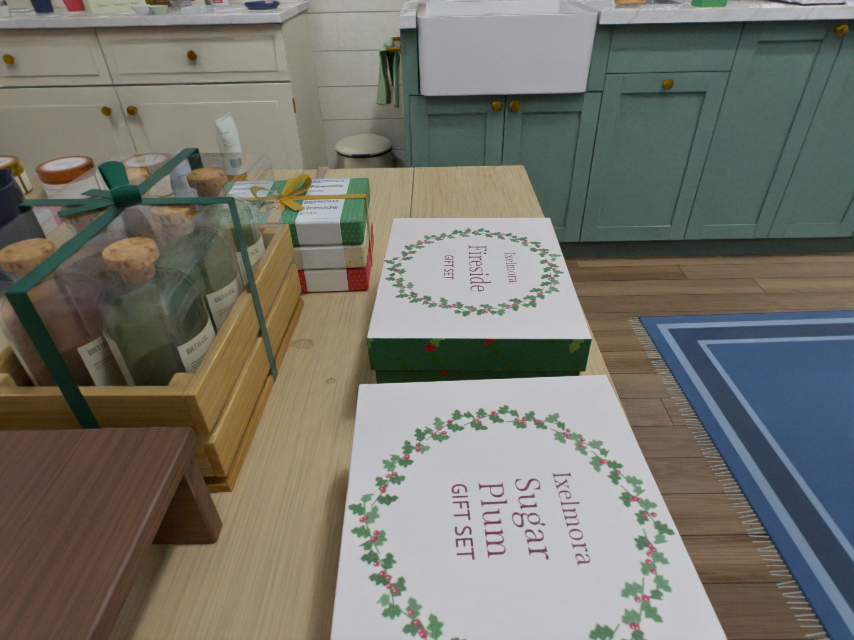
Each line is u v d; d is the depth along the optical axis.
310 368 0.462
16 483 0.263
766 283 2.015
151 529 0.249
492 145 1.882
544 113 1.826
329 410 0.419
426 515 0.244
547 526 0.239
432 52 1.674
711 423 1.438
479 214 0.715
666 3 1.889
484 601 0.212
